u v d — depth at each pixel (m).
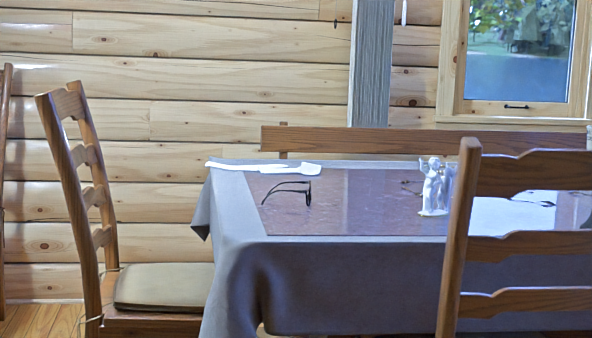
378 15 3.369
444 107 3.556
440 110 3.555
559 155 1.394
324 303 1.774
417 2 3.486
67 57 3.324
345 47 3.469
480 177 1.409
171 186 3.475
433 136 3.232
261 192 2.264
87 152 2.296
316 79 3.476
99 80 3.343
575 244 1.484
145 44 3.348
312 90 3.483
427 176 2.057
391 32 3.384
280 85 3.457
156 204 3.461
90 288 2.018
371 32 3.361
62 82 3.324
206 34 3.374
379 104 3.438
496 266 1.818
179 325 2.042
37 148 3.358
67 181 1.957
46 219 3.420
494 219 2.051
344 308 1.782
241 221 1.925
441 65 3.522
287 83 3.459
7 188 3.369
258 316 1.784
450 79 3.538
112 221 2.392
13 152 3.342
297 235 1.818
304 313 1.774
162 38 3.350
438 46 3.528
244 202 2.140
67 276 3.459
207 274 2.296
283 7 3.407
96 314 2.033
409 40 3.506
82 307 3.447
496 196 1.425
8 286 3.426
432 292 1.805
